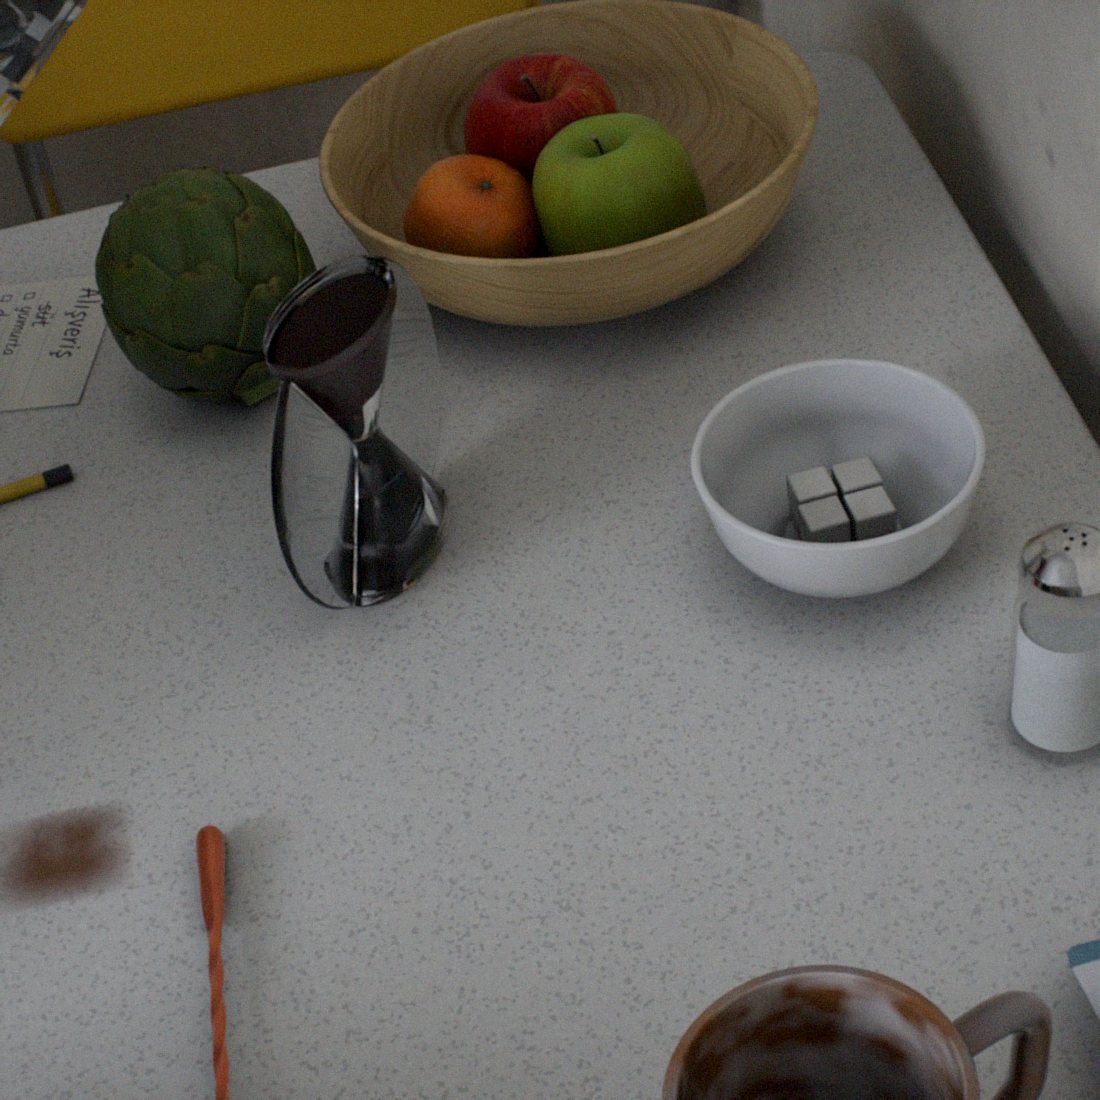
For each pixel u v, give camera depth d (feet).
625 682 2.418
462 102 3.245
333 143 3.022
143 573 2.699
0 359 3.129
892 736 2.291
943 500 2.486
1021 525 2.514
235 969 2.183
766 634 2.441
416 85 3.193
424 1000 2.117
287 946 2.197
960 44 3.071
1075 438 2.620
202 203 2.760
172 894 2.275
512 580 2.580
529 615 2.528
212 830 2.296
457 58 3.223
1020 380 2.724
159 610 2.639
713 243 2.751
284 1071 2.074
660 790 2.284
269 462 2.836
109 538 2.765
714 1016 1.682
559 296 2.750
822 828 2.208
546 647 2.482
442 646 2.510
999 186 3.041
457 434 2.819
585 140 2.908
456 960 2.150
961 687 2.330
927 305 2.878
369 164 3.107
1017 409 2.680
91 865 2.325
